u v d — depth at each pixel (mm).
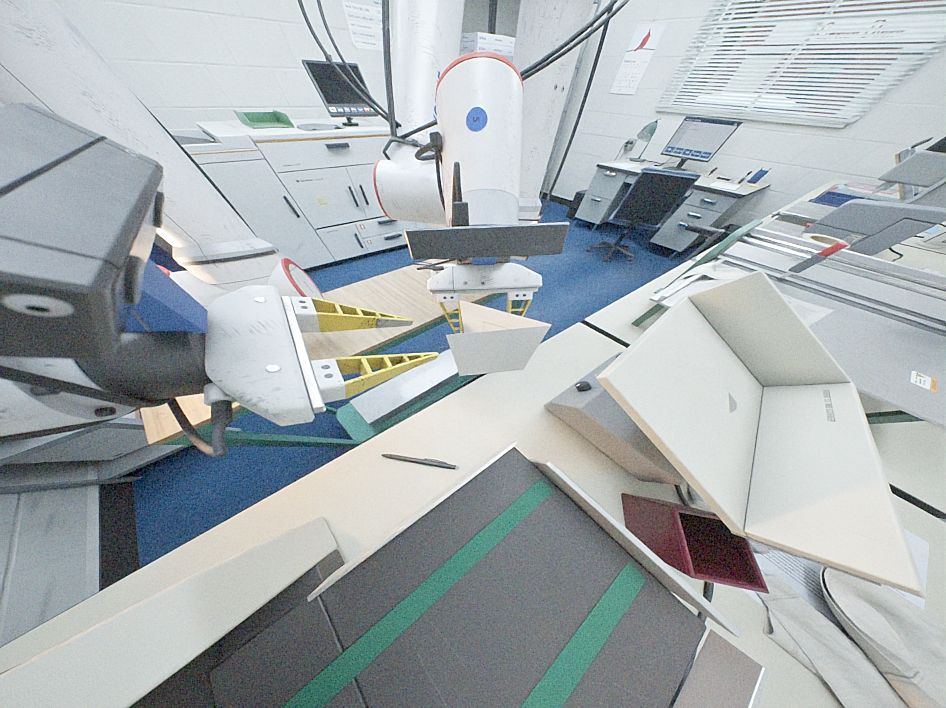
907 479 378
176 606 149
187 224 244
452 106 171
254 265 289
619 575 241
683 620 223
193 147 1188
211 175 1295
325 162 1516
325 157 1496
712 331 339
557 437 402
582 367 504
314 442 681
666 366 243
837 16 1504
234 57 1436
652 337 251
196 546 295
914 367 391
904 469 388
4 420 73
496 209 197
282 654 201
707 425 238
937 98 1424
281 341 121
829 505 189
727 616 272
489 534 258
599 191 2496
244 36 1400
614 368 202
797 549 175
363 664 199
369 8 1560
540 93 303
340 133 1445
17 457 659
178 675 182
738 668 188
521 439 398
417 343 1576
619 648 210
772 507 206
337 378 122
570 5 248
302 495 334
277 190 1496
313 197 1630
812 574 299
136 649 131
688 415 228
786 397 312
